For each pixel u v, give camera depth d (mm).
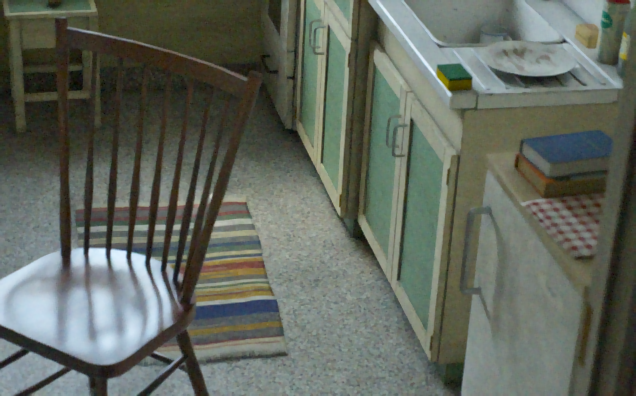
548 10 3770
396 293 3829
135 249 4167
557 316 2531
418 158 3565
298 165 4760
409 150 3636
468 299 3472
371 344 3763
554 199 2667
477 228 3378
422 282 3595
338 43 4155
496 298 2856
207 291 3966
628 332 1816
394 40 3775
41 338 2910
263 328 3798
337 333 3805
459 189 3314
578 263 2456
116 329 2964
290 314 3883
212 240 4240
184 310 3039
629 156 1750
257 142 4915
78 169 4650
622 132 1786
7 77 5144
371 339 3786
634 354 1836
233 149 2927
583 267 2444
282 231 4323
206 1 5186
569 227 2564
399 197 3741
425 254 3553
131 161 4725
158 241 4218
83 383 3534
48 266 3184
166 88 3086
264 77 5234
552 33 3636
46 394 3483
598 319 1869
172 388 3533
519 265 2711
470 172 3299
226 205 4450
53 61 5162
